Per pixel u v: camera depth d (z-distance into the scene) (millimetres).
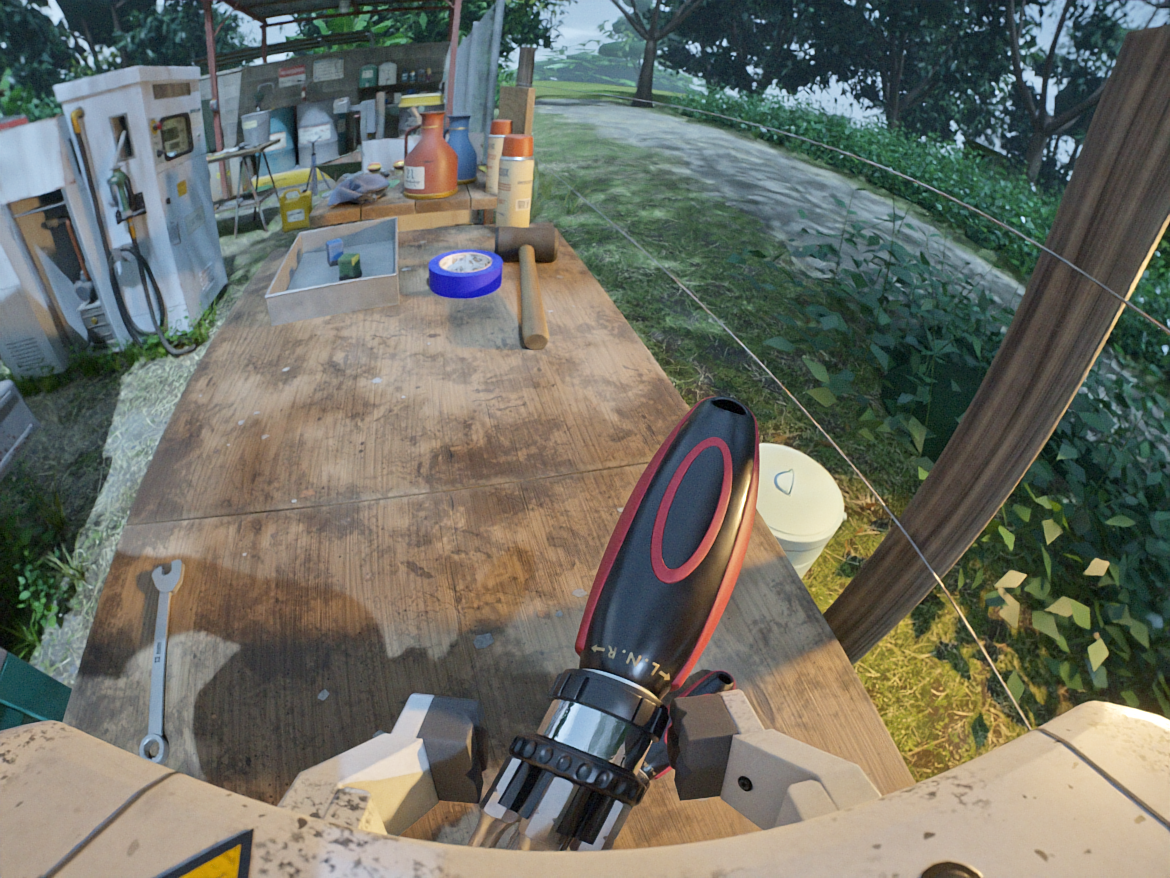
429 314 635
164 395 1645
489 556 364
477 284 672
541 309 621
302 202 3234
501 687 285
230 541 325
